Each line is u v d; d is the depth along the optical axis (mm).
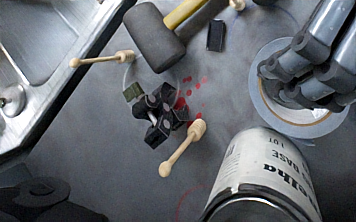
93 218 57
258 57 255
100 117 354
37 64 480
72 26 675
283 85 158
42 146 378
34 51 506
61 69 407
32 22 589
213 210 176
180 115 285
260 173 187
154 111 270
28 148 426
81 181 345
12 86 426
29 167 378
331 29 127
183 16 307
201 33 329
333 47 136
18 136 410
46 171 367
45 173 367
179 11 308
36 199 58
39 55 505
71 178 351
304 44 127
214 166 292
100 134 349
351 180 248
